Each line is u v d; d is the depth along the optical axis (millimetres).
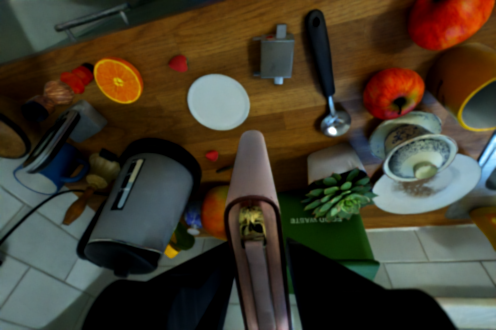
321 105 397
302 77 366
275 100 398
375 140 424
